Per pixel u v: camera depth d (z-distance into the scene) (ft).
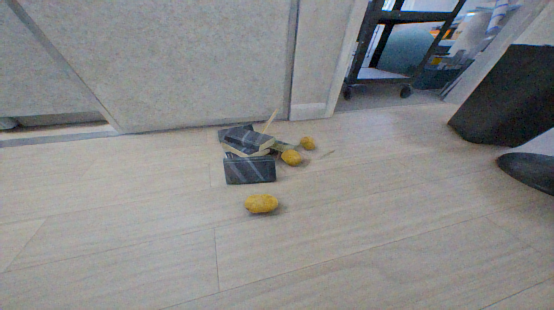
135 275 1.325
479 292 1.259
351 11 2.516
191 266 1.380
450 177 2.285
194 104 3.048
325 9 2.444
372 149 2.828
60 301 1.192
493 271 1.373
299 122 3.670
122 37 2.184
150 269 1.359
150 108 2.914
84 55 2.223
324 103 3.636
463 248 1.520
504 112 2.558
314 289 1.264
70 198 1.931
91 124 3.486
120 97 2.681
